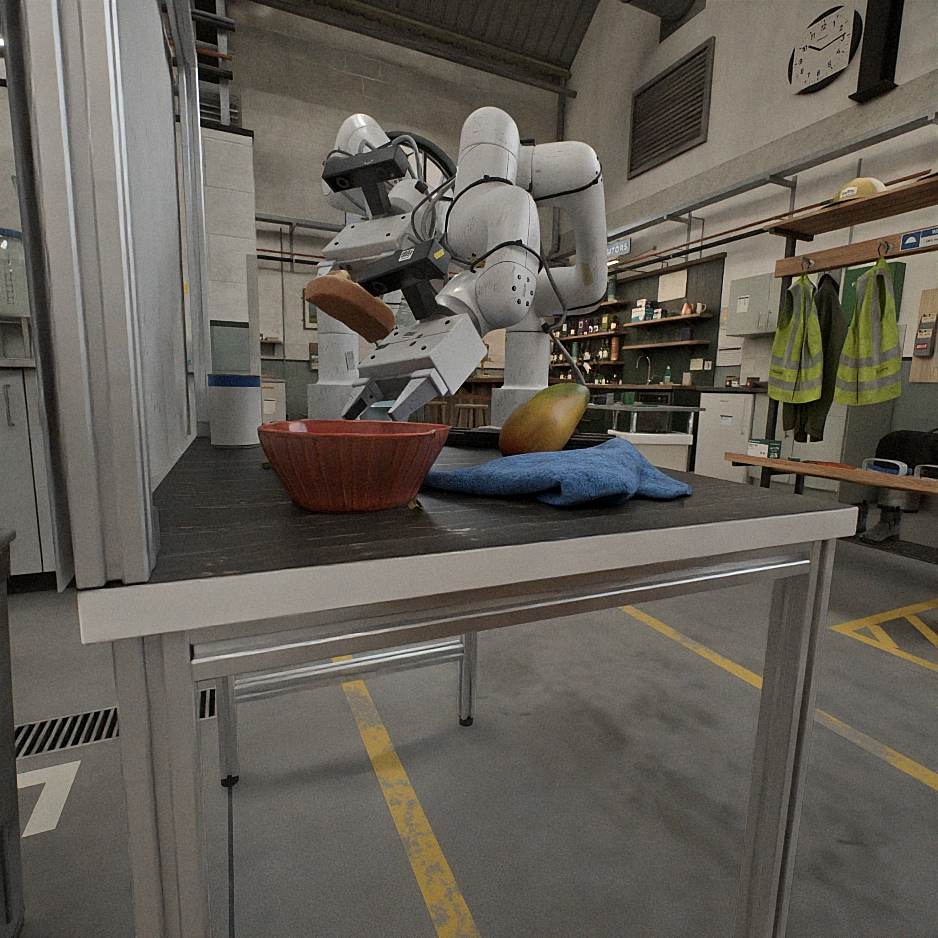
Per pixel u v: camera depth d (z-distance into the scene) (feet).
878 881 3.027
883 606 7.023
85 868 2.993
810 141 15.096
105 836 3.206
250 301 9.095
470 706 4.318
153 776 0.962
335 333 3.351
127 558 0.846
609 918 2.778
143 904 0.966
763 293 15.630
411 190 2.580
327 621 1.027
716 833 3.331
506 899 2.868
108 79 0.750
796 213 15.693
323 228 21.360
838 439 13.067
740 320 16.361
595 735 4.253
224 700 3.550
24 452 6.381
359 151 2.417
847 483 13.261
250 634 0.972
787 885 1.810
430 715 4.462
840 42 14.247
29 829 3.242
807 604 1.626
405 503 1.449
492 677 5.073
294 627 1.003
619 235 21.373
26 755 3.948
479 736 4.208
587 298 2.847
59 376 0.778
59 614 6.212
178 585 0.882
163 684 0.929
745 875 1.860
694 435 18.648
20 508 6.444
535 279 2.106
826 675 5.251
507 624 1.195
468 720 4.324
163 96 2.491
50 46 0.721
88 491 0.812
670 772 3.858
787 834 1.783
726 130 17.724
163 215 2.238
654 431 10.366
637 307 21.196
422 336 1.954
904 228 13.238
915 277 13.070
